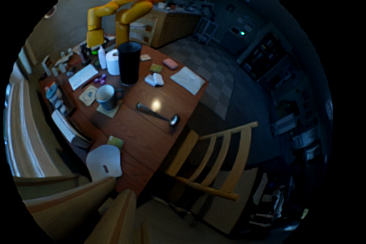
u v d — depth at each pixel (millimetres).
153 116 474
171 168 700
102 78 465
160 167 685
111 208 100
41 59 344
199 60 2024
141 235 125
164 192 1007
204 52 2274
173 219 514
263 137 1779
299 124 2054
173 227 382
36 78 409
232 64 2532
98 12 198
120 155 382
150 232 252
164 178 1067
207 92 1683
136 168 381
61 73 411
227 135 566
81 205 51
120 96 426
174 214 640
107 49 555
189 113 528
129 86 499
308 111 1409
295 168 1587
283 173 1712
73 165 348
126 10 289
